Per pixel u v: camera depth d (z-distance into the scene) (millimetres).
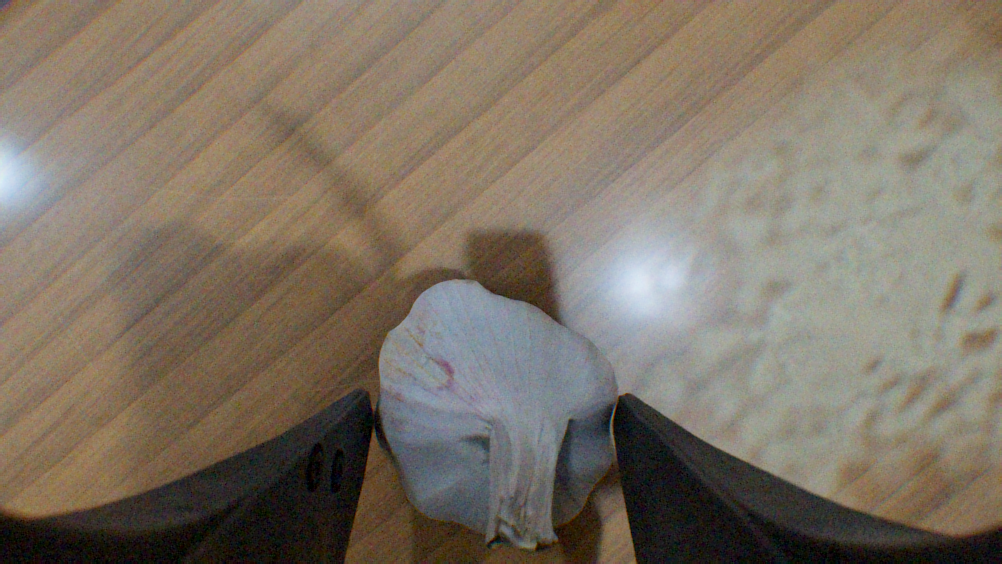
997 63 170
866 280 174
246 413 178
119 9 169
